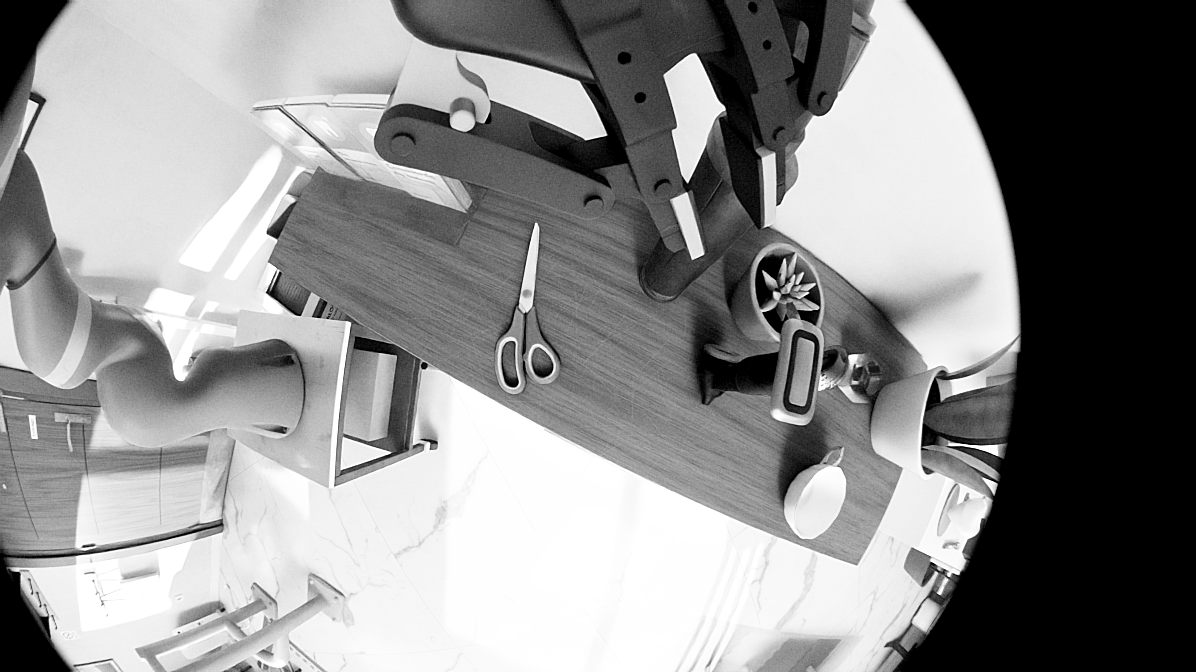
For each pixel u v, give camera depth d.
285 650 0.828
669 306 0.359
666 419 0.343
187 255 0.908
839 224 0.232
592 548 0.963
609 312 0.378
